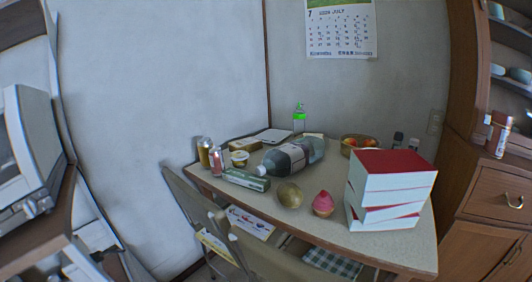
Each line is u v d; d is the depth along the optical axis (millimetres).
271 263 263
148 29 515
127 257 491
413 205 338
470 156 323
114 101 489
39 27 136
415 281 453
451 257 344
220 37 808
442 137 604
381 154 394
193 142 823
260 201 535
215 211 372
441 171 554
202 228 713
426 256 257
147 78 577
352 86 871
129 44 476
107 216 502
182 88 717
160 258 722
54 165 198
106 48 408
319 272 222
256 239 297
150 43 543
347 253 341
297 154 641
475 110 312
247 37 956
